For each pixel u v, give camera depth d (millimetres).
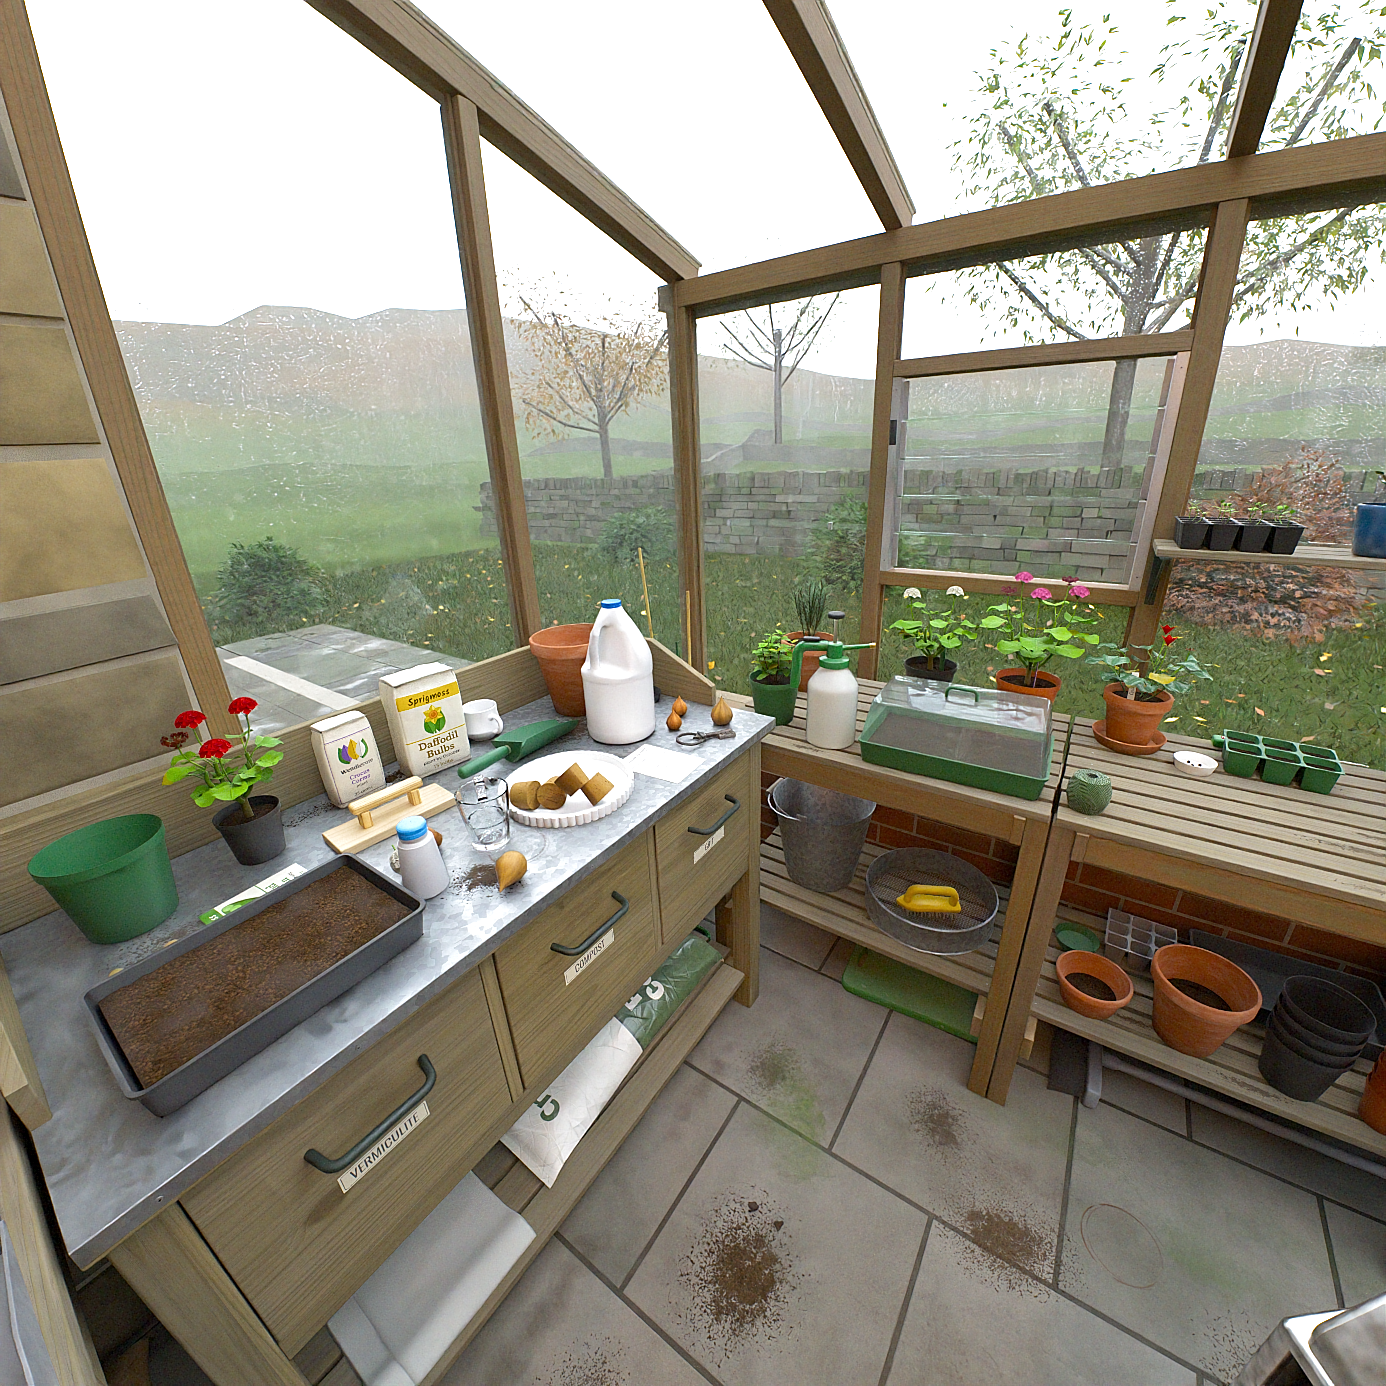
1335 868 887
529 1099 909
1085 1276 1031
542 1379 939
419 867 788
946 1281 1040
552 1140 1151
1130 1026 1218
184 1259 522
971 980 1355
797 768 1361
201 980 635
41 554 753
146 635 858
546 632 1421
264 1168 576
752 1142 1291
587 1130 1218
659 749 1202
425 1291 951
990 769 1122
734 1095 1394
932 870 1714
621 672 1179
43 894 784
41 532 749
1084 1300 998
